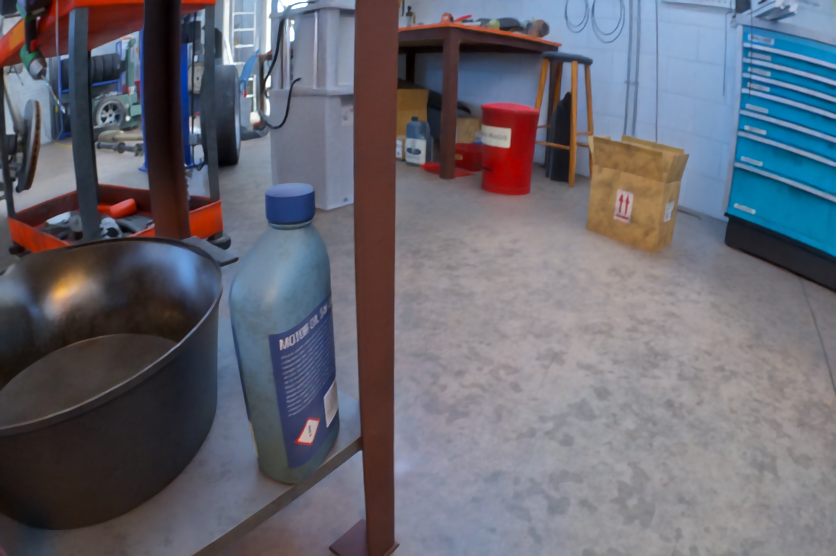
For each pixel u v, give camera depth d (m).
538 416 0.832
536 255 1.587
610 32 2.532
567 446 0.755
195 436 0.405
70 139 6.832
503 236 1.757
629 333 1.107
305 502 0.637
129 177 2.858
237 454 0.423
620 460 0.712
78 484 0.278
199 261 0.536
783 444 0.675
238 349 0.350
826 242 1.323
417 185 2.473
